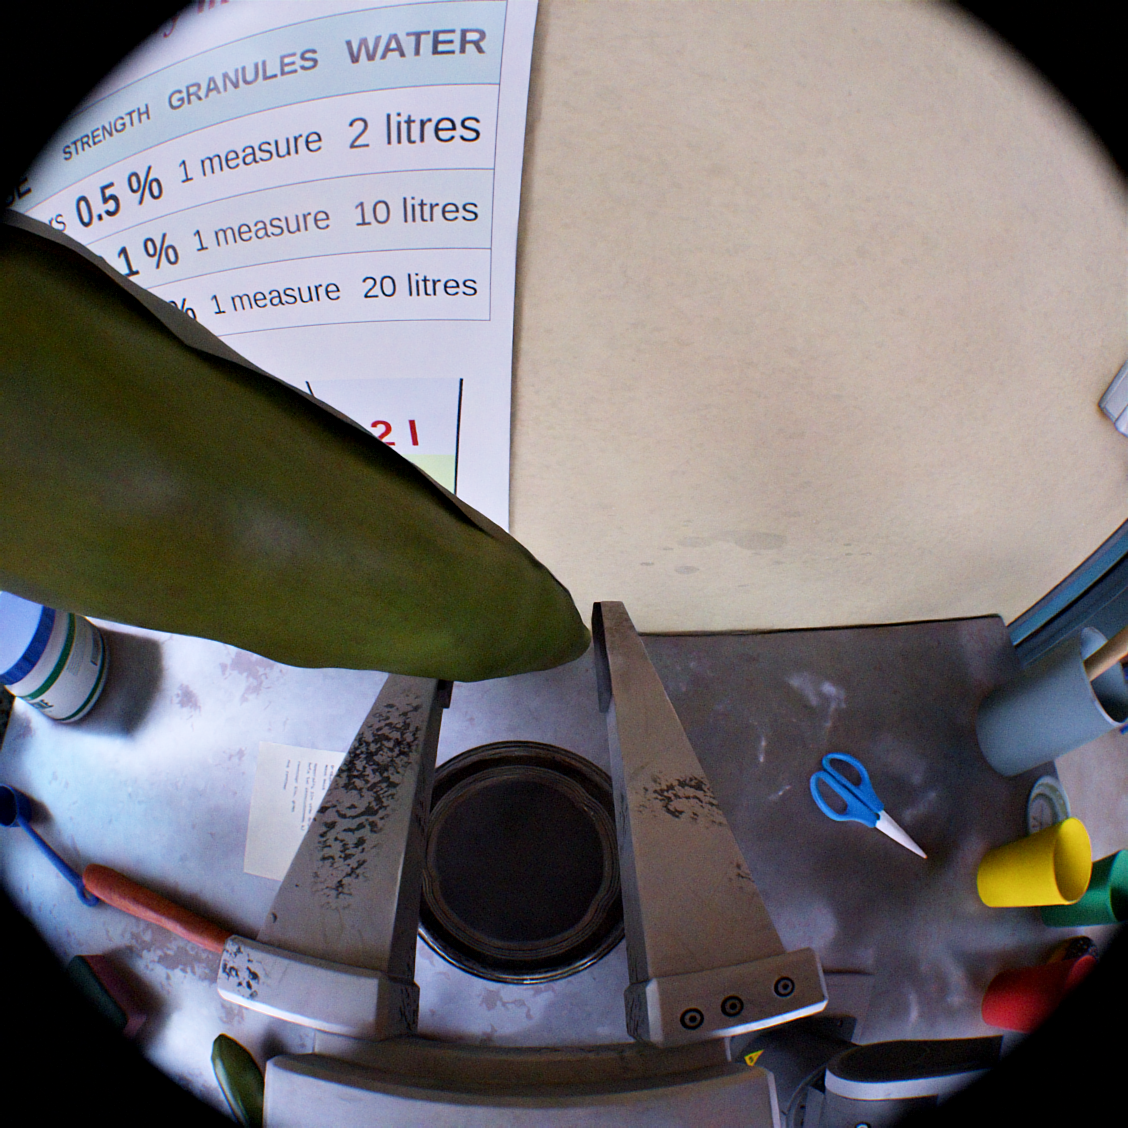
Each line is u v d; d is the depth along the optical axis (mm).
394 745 87
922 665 397
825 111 103
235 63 72
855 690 375
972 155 101
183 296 137
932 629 425
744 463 244
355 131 105
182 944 181
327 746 301
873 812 306
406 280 153
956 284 151
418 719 94
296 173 112
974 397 202
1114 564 820
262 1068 139
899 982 212
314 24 70
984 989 189
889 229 137
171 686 299
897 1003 200
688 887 67
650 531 288
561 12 82
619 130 117
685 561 316
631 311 174
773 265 156
